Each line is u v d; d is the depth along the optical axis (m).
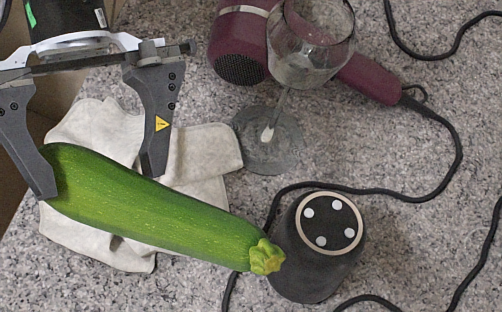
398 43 1.231
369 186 1.143
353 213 1.001
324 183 1.126
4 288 1.012
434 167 1.170
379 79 1.168
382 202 1.137
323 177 1.136
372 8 1.253
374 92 1.169
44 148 0.781
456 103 1.215
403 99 1.181
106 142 1.065
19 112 0.743
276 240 1.018
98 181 0.759
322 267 0.982
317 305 1.068
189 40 0.804
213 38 1.124
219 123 1.116
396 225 1.127
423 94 1.212
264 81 1.177
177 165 1.082
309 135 1.157
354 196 1.133
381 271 1.099
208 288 1.053
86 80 1.133
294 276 1.013
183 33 1.185
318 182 1.125
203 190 1.098
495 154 1.194
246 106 1.158
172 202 0.753
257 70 1.122
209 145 1.112
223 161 1.105
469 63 1.245
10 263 1.025
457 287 1.105
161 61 0.786
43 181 0.743
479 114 1.214
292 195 1.119
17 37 1.862
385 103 1.177
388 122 1.185
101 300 1.026
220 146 1.112
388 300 1.086
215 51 1.120
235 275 1.059
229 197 1.103
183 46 0.802
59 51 0.746
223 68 1.131
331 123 1.169
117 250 1.036
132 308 1.028
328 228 0.989
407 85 1.198
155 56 0.774
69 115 1.106
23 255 1.031
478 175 1.177
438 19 1.266
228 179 1.113
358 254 0.991
